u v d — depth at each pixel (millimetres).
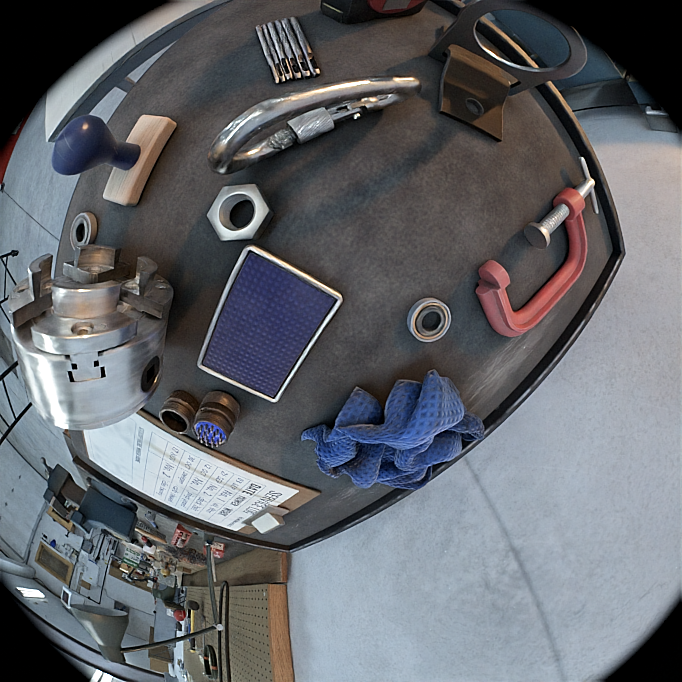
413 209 115
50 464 1588
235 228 97
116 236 88
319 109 67
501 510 197
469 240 127
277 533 328
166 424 146
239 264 109
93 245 67
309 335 138
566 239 126
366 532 336
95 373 56
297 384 168
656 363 94
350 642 189
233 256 116
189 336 137
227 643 231
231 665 200
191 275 117
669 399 70
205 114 62
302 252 122
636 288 128
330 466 175
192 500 241
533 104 57
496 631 93
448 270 137
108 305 58
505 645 71
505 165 96
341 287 136
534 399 234
